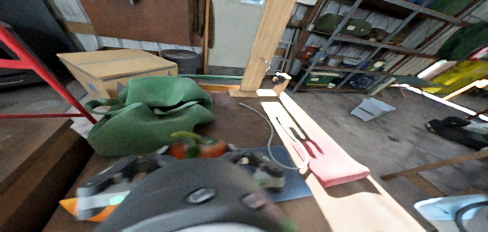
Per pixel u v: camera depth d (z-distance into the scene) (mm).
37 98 1368
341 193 339
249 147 411
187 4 1607
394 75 3325
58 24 1457
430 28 2682
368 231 282
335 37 1732
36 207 227
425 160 1538
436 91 3766
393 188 1179
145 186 55
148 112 387
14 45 384
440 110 2905
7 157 211
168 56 1598
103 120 383
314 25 1930
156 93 456
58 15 1519
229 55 2246
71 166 293
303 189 313
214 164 70
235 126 477
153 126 309
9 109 1209
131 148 309
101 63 1066
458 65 3426
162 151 156
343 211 306
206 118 390
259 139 444
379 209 322
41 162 236
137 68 1092
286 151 413
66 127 281
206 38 1862
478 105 3663
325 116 1972
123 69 1042
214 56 2212
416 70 3679
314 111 2039
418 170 1034
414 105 2904
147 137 300
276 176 109
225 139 422
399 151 1595
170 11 1630
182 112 420
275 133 480
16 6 1300
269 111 587
